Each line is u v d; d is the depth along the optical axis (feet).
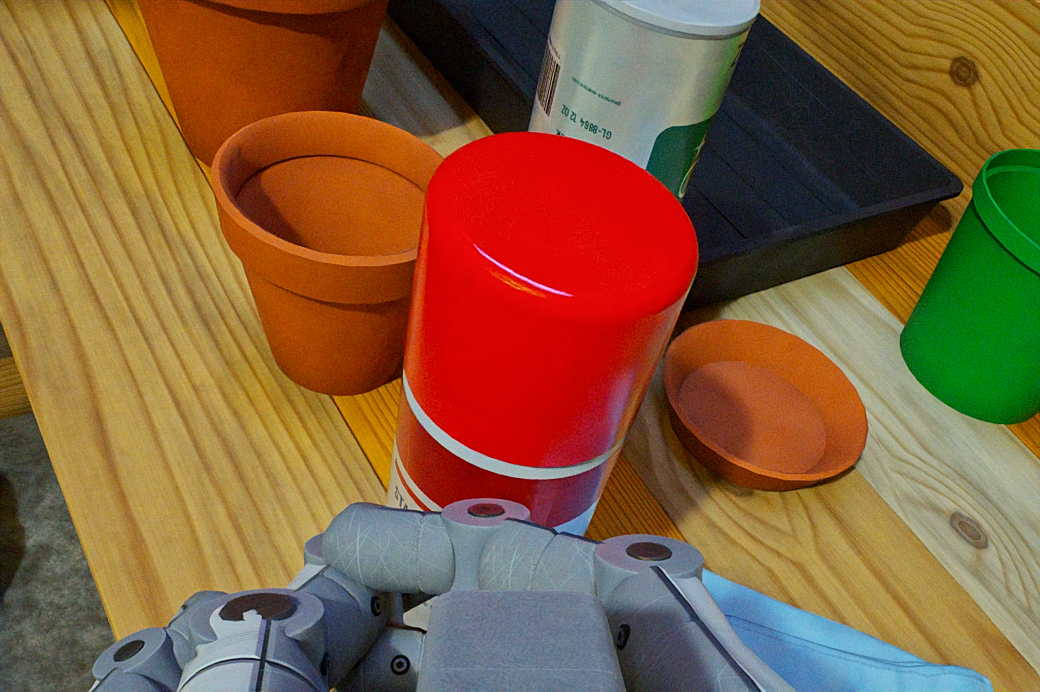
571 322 0.604
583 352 0.628
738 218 1.895
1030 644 1.385
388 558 0.510
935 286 1.644
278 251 1.083
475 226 0.617
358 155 1.305
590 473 0.765
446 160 0.660
